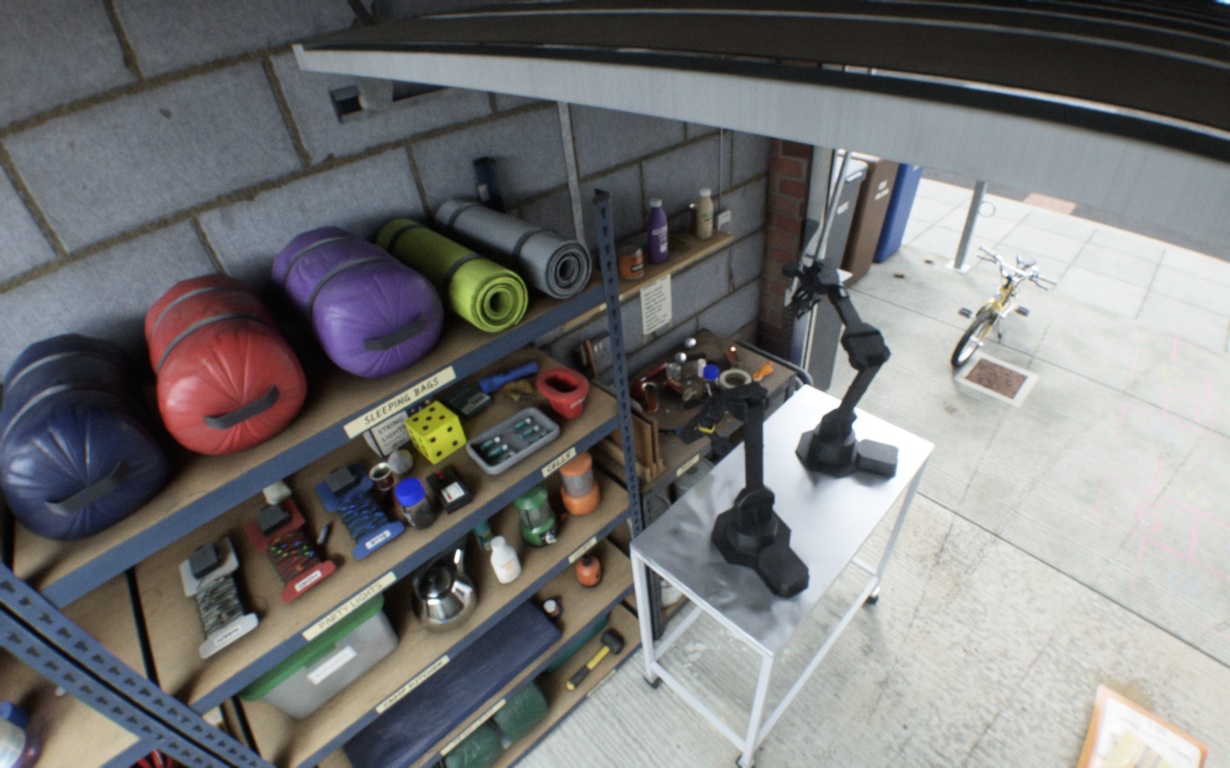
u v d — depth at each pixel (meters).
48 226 0.804
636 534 1.704
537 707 1.806
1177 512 2.421
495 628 1.700
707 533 1.496
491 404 1.441
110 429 0.671
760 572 1.382
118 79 0.790
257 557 1.110
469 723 1.522
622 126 1.562
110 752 0.807
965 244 4.186
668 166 1.758
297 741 1.152
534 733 1.873
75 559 0.680
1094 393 3.105
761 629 1.276
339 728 1.173
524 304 1.036
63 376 0.705
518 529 1.572
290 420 0.847
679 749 1.889
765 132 0.289
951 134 0.223
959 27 0.340
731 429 1.855
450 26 0.601
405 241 1.122
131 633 0.981
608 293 1.167
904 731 1.863
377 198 1.184
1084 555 2.312
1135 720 1.692
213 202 0.970
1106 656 1.967
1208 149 0.170
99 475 0.668
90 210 0.840
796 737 1.886
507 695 1.591
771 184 2.172
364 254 0.938
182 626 0.991
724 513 1.532
